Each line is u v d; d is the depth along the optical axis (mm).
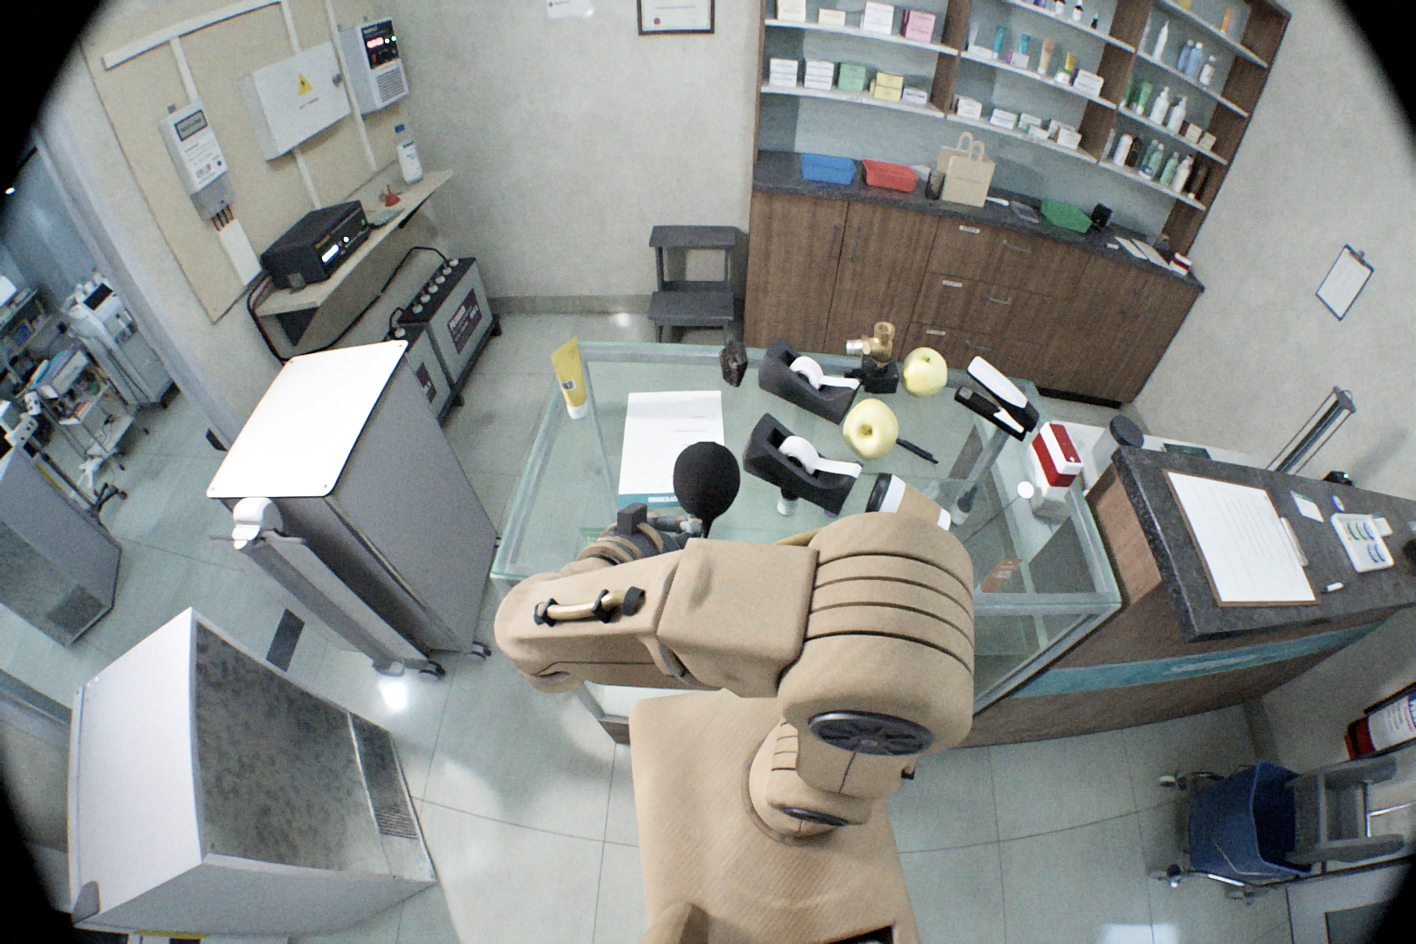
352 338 1700
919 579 158
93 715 464
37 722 424
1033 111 1589
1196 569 489
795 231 1791
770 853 438
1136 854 1087
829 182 1691
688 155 1959
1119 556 606
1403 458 699
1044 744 1340
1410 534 522
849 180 1668
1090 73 1303
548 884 1116
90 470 1763
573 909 1082
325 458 830
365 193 1604
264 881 532
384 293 1866
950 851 1175
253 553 748
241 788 571
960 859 1159
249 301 1093
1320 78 726
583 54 1613
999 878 1114
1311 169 909
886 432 646
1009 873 1119
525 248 2322
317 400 932
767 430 647
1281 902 838
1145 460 601
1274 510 546
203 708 566
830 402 716
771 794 333
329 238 1187
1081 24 1138
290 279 1189
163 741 484
